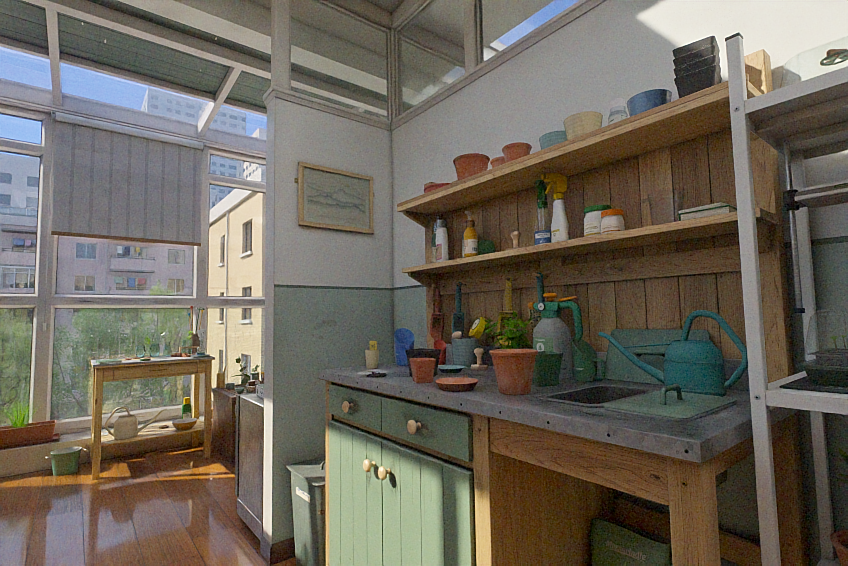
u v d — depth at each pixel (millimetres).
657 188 1269
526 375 1073
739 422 772
